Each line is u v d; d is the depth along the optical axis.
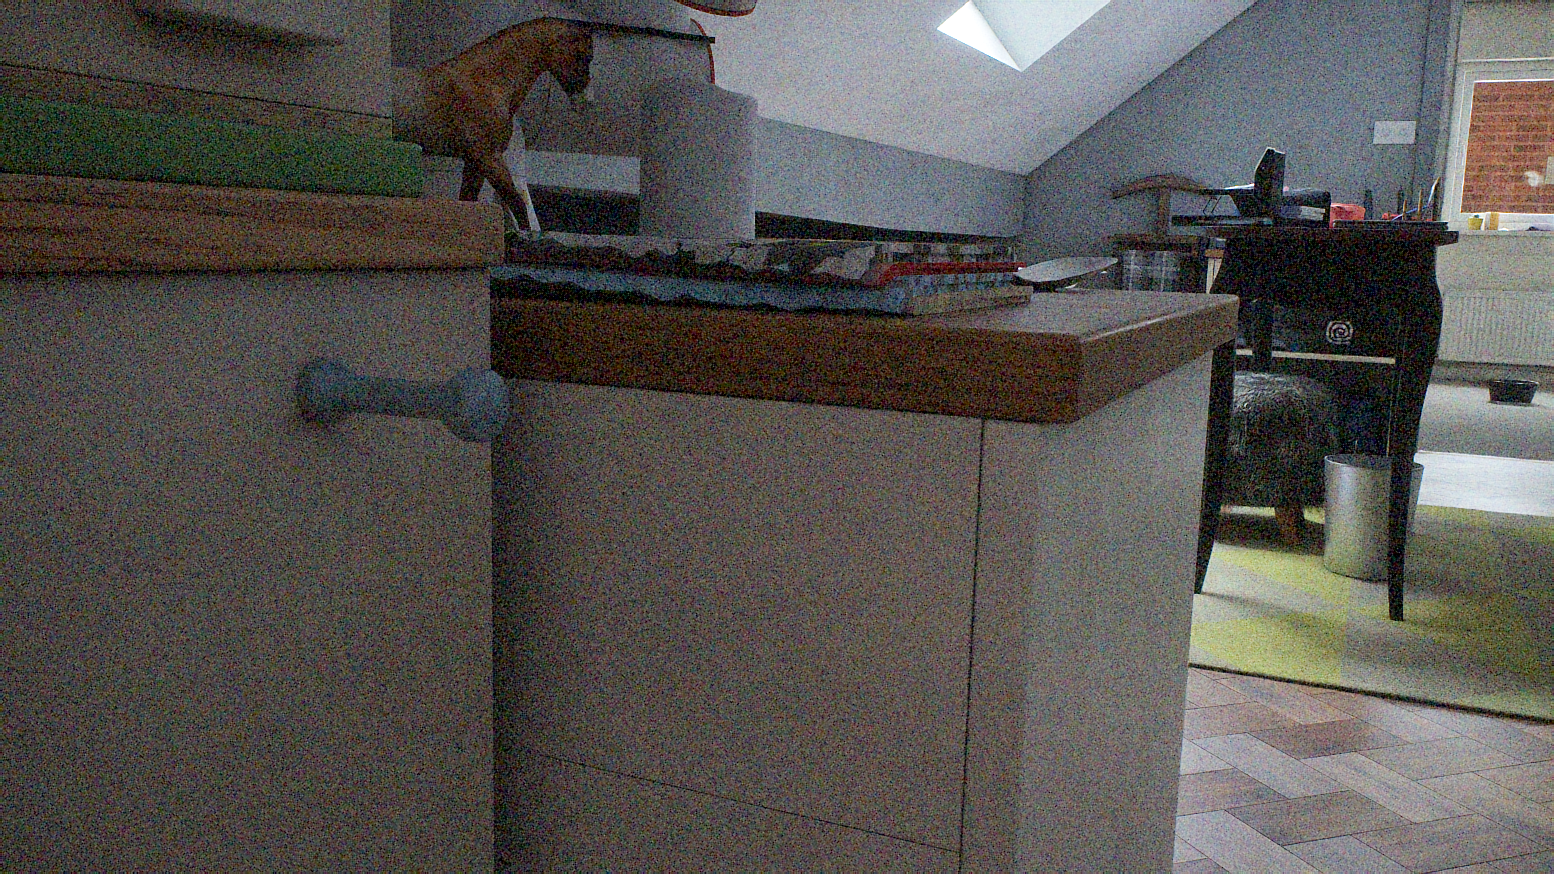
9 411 0.336
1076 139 5.507
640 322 0.517
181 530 0.388
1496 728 2.127
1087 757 0.595
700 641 0.526
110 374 0.362
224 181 0.402
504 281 0.586
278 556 0.424
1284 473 3.341
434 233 0.467
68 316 0.349
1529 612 2.811
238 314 0.401
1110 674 0.632
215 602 0.402
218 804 0.411
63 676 0.357
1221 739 2.046
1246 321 5.215
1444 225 2.664
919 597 0.482
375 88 0.474
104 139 0.364
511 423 0.553
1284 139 5.158
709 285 0.551
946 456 0.471
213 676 0.404
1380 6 4.955
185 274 0.382
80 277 0.351
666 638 0.533
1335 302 2.766
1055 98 4.724
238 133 0.405
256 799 0.425
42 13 0.356
